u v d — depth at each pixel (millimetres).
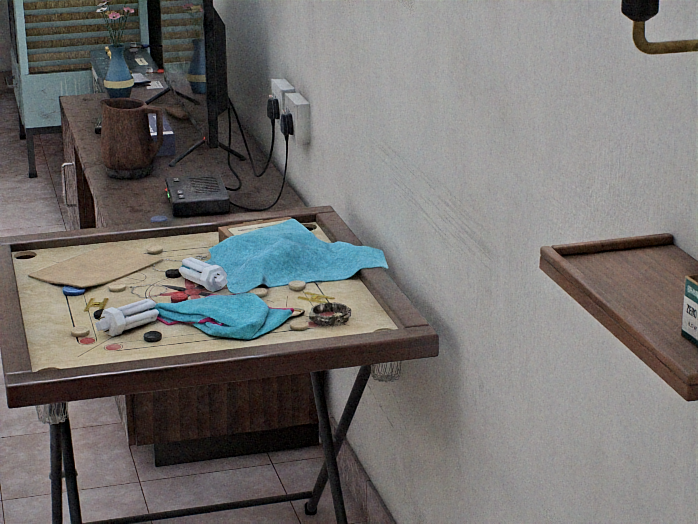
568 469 2042
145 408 3307
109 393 2315
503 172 2170
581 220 1912
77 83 5388
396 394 2860
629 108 1741
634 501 1840
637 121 1724
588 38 1832
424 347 2435
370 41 2782
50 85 5364
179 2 3856
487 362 2325
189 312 2524
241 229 2858
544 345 2082
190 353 2374
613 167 1801
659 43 1392
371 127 2837
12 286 2653
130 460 3418
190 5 3688
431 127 2478
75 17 5322
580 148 1891
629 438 1836
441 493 2638
